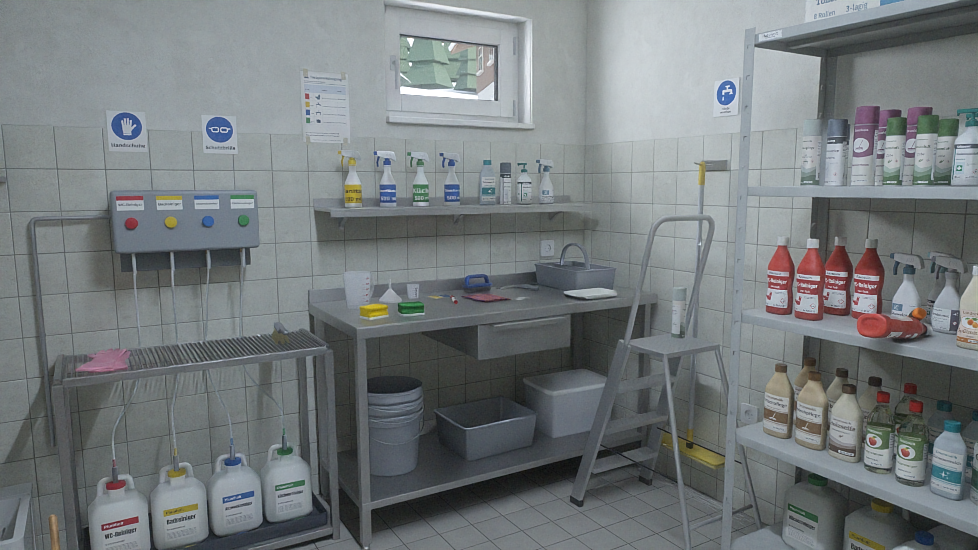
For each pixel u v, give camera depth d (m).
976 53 2.072
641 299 3.202
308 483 2.795
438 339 3.097
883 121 2.107
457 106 3.402
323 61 2.929
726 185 2.909
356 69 3.007
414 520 2.900
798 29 2.071
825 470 2.101
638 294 2.658
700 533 2.790
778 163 2.685
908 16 1.974
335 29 2.940
